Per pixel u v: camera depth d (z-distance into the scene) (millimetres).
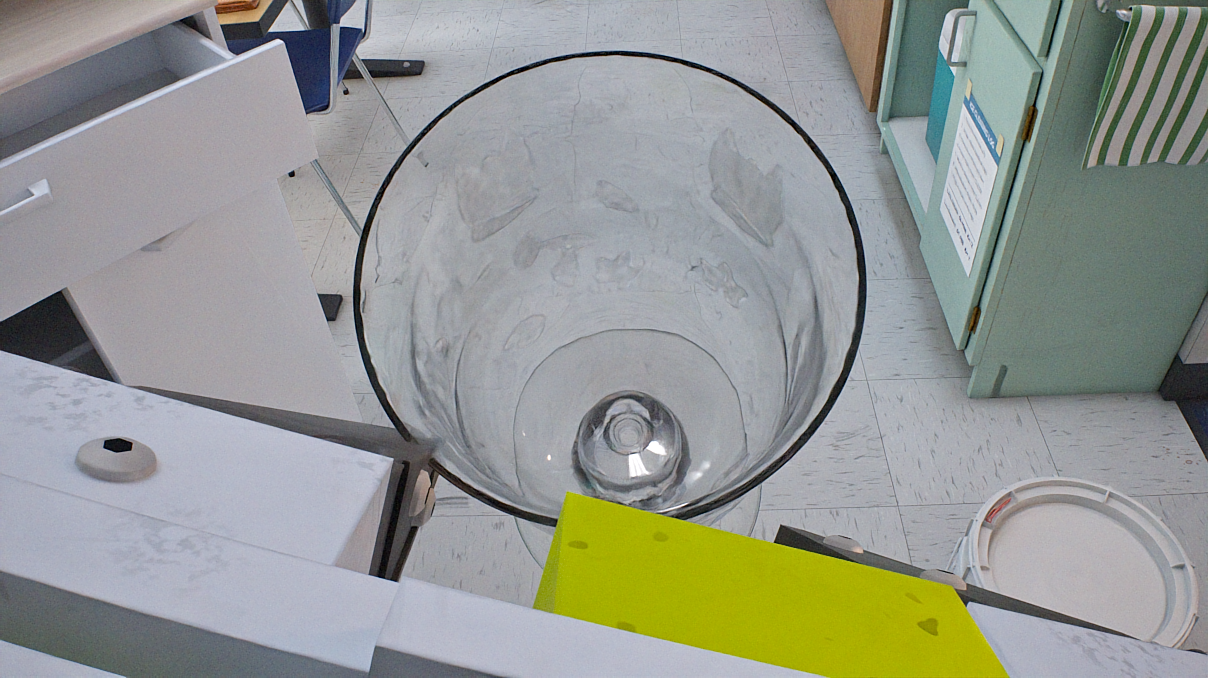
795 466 1652
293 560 62
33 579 52
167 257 1095
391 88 2788
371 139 2573
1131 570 1185
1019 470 1611
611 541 56
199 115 959
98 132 890
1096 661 81
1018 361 1671
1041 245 1484
